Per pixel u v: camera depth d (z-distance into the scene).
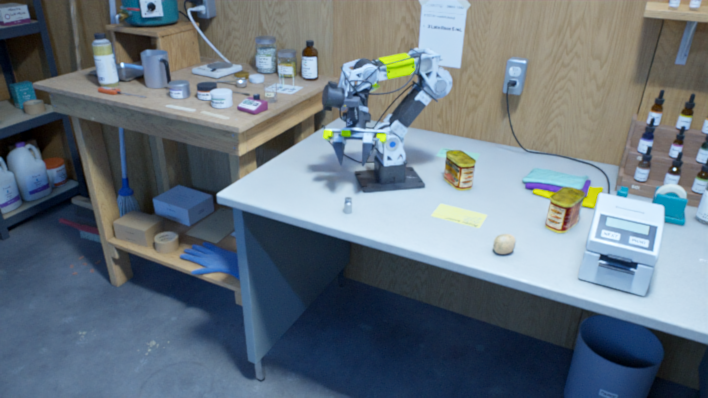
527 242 1.281
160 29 1.980
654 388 1.876
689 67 1.487
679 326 1.034
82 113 1.886
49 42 2.628
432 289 2.222
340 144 1.399
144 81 1.932
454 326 2.144
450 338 2.083
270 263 1.733
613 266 1.098
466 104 1.825
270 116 1.666
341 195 1.481
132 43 2.139
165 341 2.049
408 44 1.831
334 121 1.998
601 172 1.634
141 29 1.976
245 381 1.880
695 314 1.058
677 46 1.480
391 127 1.454
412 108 1.441
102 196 2.150
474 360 1.982
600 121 1.652
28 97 2.777
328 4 1.905
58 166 2.906
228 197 1.464
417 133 1.901
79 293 2.296
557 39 1.611
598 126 1.660
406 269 2.241
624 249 1.077
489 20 1.678
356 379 1.895
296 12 1.976
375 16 1.843
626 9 1.498
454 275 2.142
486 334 2.105
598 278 1.128
